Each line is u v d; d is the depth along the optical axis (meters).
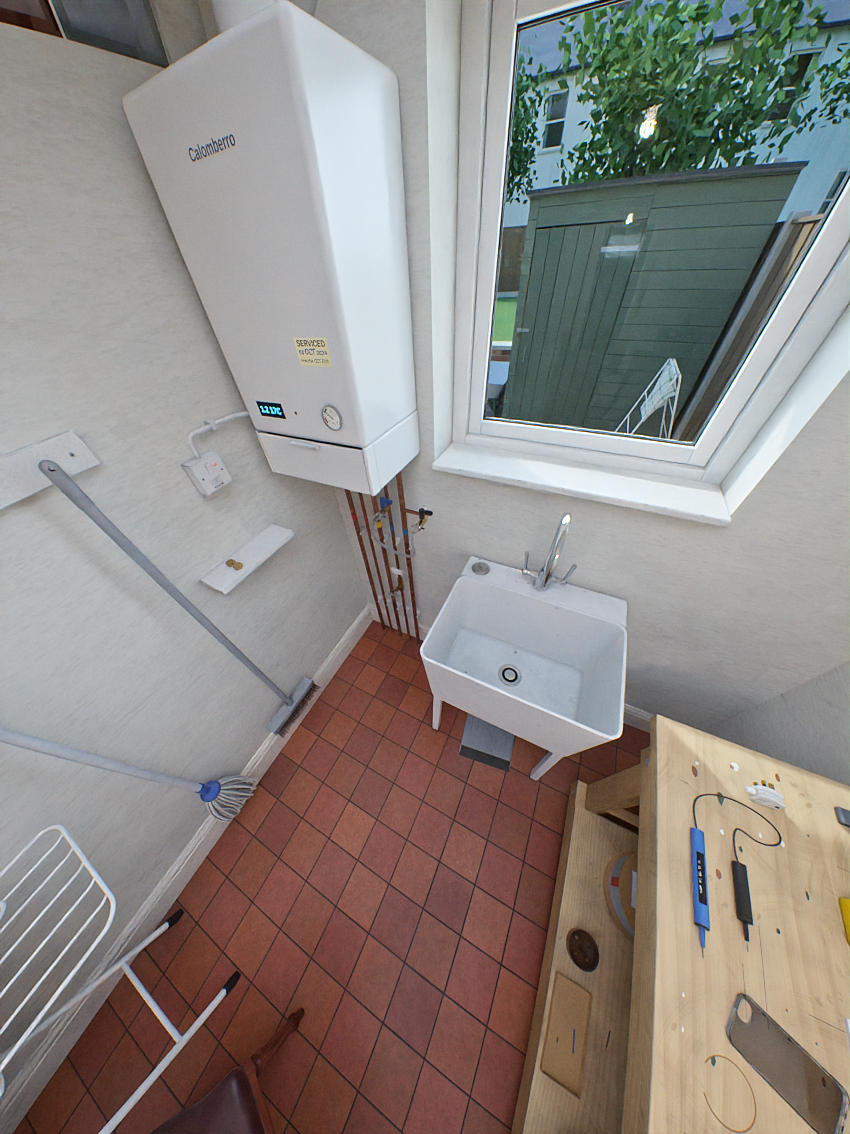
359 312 0.572
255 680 1.223
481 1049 0.861
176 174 0.491
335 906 1.105
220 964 1.007
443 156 0.574
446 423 0.982
